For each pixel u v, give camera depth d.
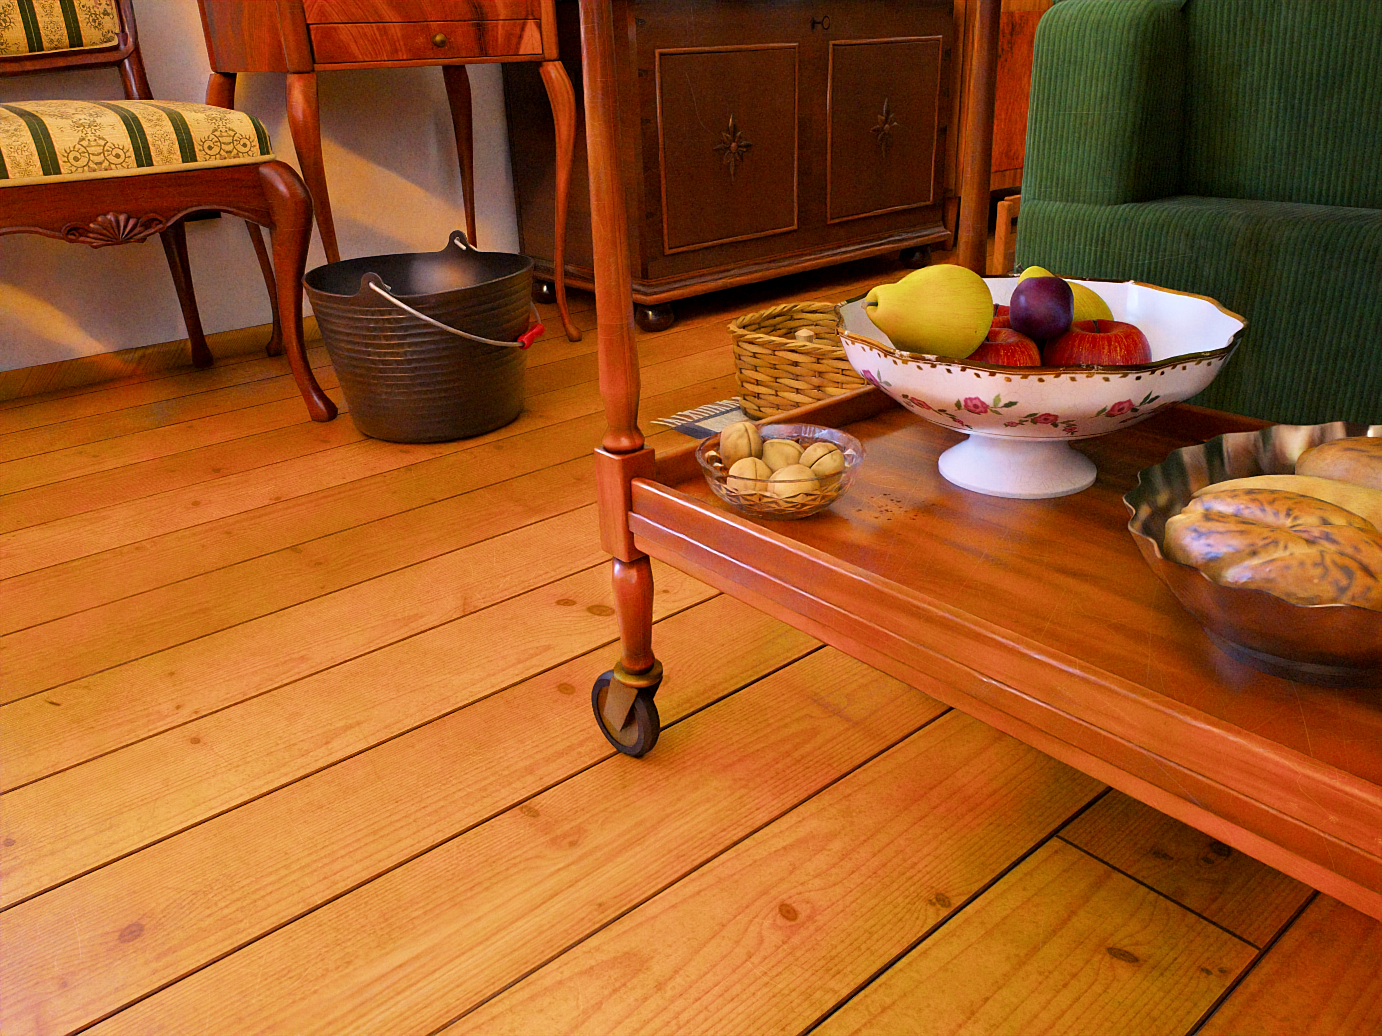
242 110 1.981
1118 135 0.999
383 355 1.492
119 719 0.949
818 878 0.740
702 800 0.819
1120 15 0.970
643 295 2.062
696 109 2.013
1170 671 0.549
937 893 0.724
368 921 0.719
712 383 1.803
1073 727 0.515
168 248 1.870
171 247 1.870
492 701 0.953
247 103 1.983
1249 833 0.464
